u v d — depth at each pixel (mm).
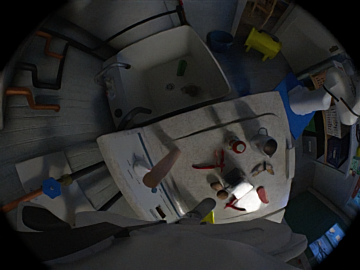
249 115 345
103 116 451
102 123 437
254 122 340
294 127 428
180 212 448
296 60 649
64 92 245
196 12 467
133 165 333
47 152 172
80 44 242
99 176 341
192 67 673
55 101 210
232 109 352
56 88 191
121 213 352
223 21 597
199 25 683
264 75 1000
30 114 118
